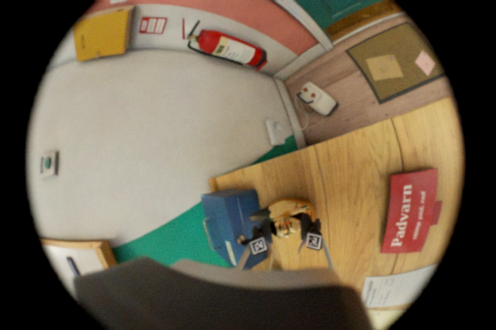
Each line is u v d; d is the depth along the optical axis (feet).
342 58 1.888
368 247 0.379
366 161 0.425
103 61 0.858
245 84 2.445
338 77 2.130
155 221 1.154
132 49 1.180
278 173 0.848
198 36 1.356
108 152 0.973
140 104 1.275
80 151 0.719
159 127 1.396
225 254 0.994
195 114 1.711
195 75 1.829
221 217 0.925
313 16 1.230
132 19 0.649
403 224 0.229
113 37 0.631
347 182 0.505
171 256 1.127
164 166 1.357
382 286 0.216
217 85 2.038
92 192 0.769
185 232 1.310
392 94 1.247
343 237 0.505
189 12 1.016
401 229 0.232
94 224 0.690
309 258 0.666
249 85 2.506
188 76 1.752
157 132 1.373
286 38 1.873
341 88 2.152
